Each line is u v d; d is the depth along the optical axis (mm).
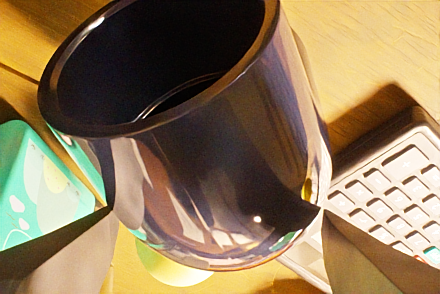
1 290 144
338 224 200
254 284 381
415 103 291
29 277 151
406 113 288
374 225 326
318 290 388
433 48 271
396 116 291
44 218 269
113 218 213
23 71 269
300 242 332
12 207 254
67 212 285
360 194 307
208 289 382
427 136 286
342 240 190
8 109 283
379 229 326
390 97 288
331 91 284
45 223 269
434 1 255
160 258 274
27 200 263
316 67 275
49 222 272
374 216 321
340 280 194
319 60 272
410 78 281
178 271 275
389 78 281
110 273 352
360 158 294
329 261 205
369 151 292
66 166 297
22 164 265
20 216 257
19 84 274
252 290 385
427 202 313
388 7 256
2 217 248
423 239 333
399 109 293
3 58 264
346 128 300
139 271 367
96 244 196
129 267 364
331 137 303
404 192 310
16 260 160
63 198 285
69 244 174
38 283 156
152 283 376
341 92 285
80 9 250
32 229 261
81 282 186
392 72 279
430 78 282
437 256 343
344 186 305
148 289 379
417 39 267
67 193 289
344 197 308
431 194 312
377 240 184
